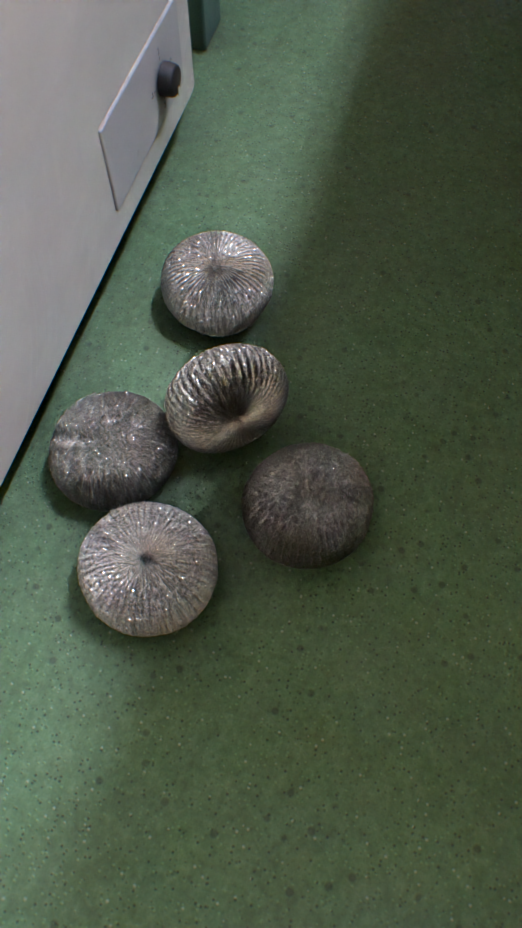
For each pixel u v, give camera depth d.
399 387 0.560
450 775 0.442
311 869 0.420
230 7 0.757
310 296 0.597
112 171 0.511
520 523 0.512
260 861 0.421
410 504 0.518
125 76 0.498
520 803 0.435
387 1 0.763
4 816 0.430
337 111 0.691
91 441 0.496
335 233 0.626
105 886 0.415
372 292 0.599
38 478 0.525
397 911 0.411
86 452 0.484
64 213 0.463
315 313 0.589
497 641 0.477
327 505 0.469
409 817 0.432
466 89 0.706
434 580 0.494
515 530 0.510
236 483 0.524
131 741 0.449
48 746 0.447
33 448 0.535
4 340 0.430
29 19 0.373
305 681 0.465
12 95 0.375
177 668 0.468
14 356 0.447
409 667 0.469
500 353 0.574
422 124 0.684
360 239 0.623
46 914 0.409
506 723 0.455
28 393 0.477
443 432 0.543
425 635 0.478
